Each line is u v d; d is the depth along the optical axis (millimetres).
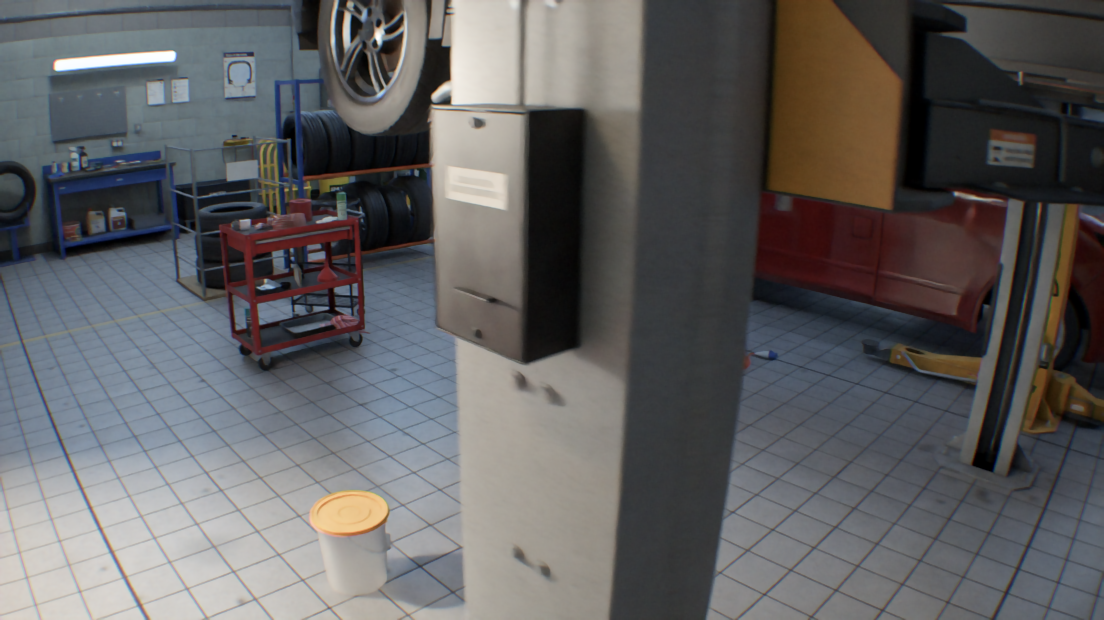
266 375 4321
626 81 590
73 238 7228
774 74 692
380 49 2206
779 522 2905
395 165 6873
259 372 4362
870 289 4979
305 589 2458
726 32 638
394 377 4351
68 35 7056
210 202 8419
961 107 693
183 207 8217
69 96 7233
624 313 642
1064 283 3416
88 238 7367
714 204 684
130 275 6487
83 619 2126
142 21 7643
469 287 680
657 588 789
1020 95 723
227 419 3731
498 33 688
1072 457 3231
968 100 706
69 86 7228
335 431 3663
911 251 4695
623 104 597
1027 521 2737
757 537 2808
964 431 3620
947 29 668
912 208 649
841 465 3343
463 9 718
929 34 672
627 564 730
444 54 2045
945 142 699
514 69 682
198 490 3040
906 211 647
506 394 786
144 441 3431
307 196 8985
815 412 3918
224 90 8593
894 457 3393
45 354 4478
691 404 741
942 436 3580
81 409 3723
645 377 672
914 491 3075
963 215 4361
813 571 2572
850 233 5006
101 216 7562
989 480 3079
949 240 4469
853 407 3968
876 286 4942
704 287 706
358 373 4400
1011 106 703
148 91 7921
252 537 2739
